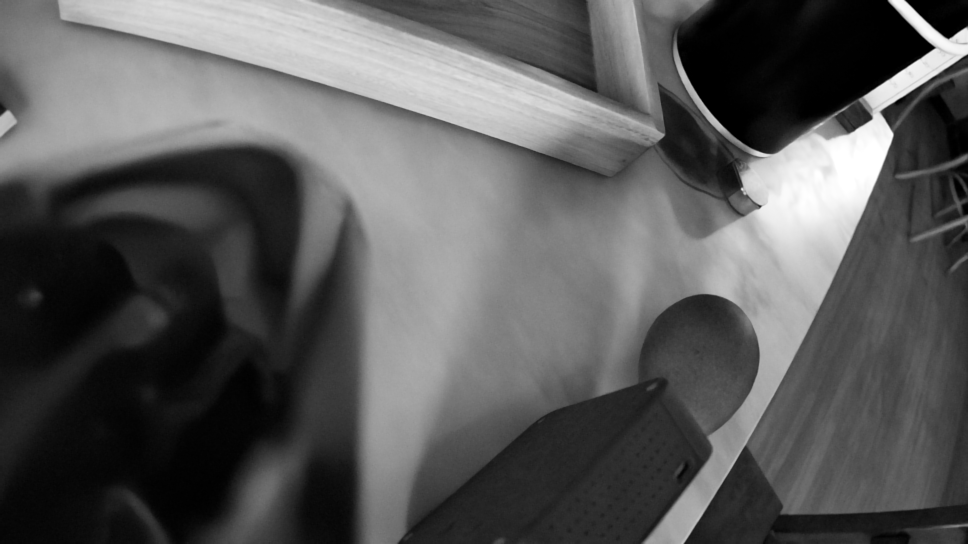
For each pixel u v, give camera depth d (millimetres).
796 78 368
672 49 440
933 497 1762
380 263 261
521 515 166
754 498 675
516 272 294
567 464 184
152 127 230
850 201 510
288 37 245
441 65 263
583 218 329
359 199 267
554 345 290
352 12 235
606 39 361
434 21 314
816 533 622
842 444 1548
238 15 231
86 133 213
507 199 308
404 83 275
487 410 260
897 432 1738
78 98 215
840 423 1574
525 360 279
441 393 253
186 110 240
